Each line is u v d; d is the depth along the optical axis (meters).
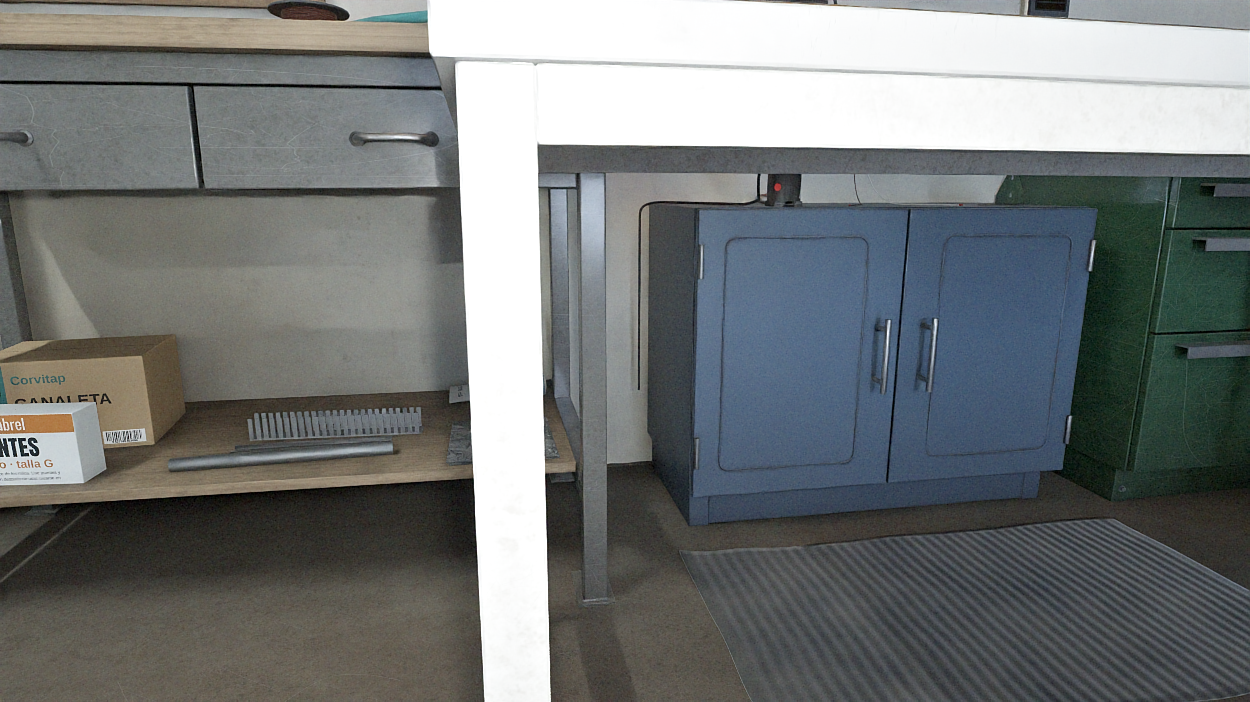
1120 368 1.523
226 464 1.179
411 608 1.178
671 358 1.509
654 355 1.667
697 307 1.317
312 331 1.599
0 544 1.382
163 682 0.997
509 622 0.380
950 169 1.036
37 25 0.870
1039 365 1.466
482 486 0.361
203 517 1.502
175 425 1.396
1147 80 0.372
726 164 0.974
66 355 1.259
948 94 0.363
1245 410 1.519
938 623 1.125
